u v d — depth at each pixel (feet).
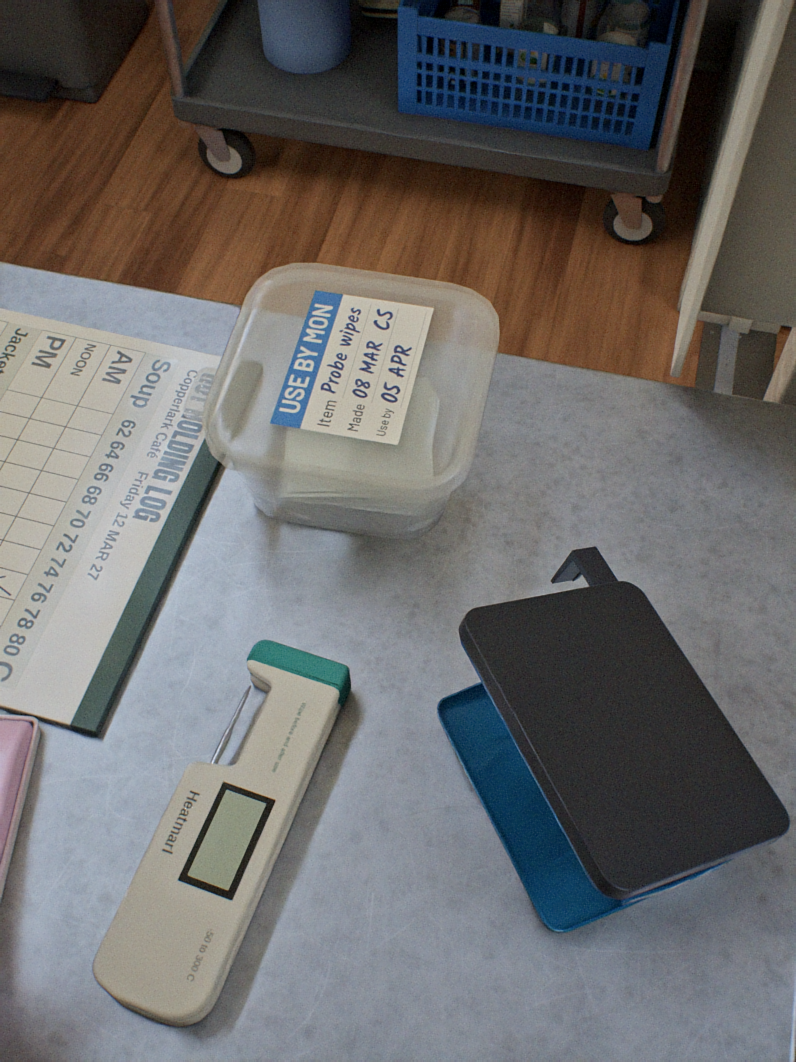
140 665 1.683
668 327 5.972
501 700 1.409
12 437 1.888
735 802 1.422
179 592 1.748
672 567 1.764
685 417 1.919
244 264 6.241
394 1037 1.412
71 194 6.548
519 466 1.868
